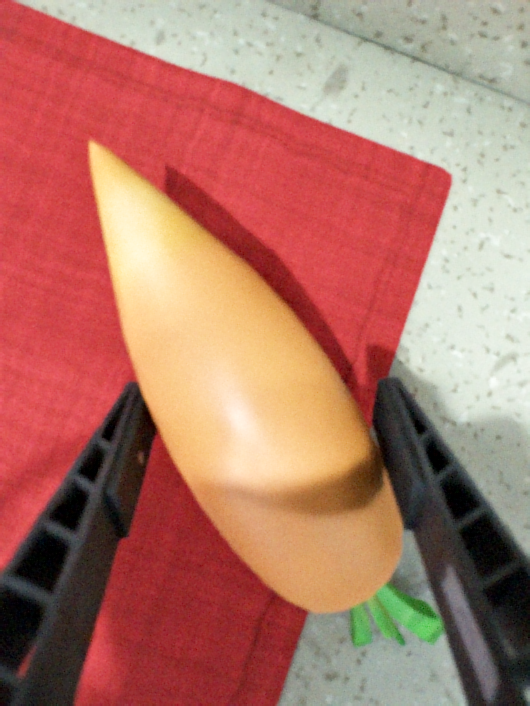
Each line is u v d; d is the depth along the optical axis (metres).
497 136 0.146
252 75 0.142
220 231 0.135
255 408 0.084
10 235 0.133
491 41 0.130
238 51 0.143
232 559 0.130
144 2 0.142
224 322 0.084
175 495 0.130
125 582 0.127
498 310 0.142
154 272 0.084
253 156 0.137
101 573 0.080
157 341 0.085
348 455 0.092
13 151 0.134
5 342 0.130
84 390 0.129
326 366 0.097
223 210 0.135
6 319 0.131
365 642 0.118
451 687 0.132
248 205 0.137
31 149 0.135
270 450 0.085
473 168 0.145
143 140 0.137
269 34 0.144
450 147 0.145
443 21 0.129
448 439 0.138
